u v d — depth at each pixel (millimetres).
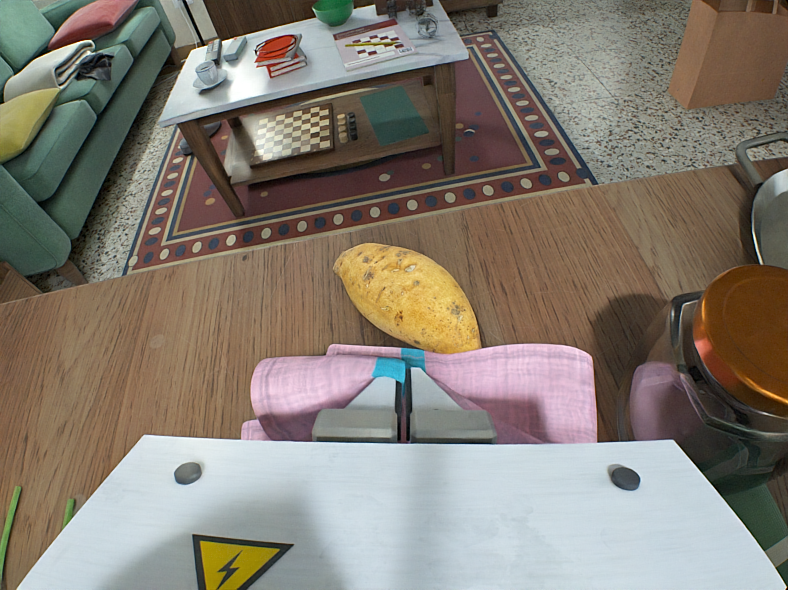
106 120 1674
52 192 1300
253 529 79
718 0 1297
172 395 280
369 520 82
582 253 293
